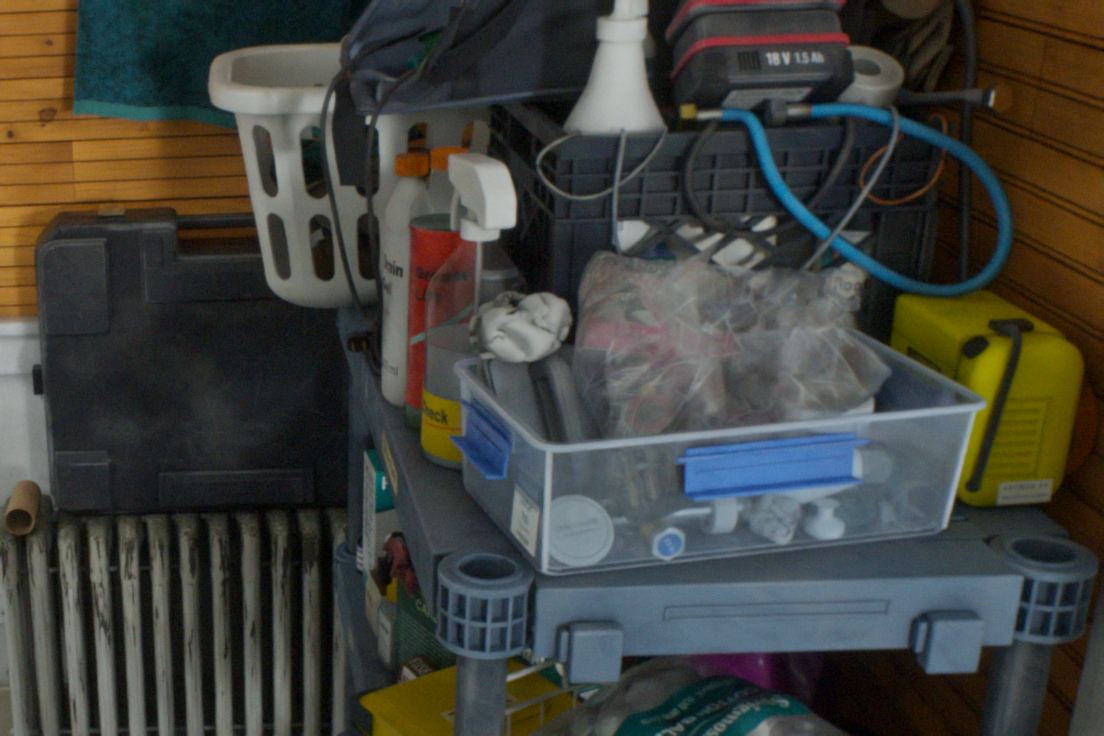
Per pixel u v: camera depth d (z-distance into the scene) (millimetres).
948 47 1537
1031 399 1298
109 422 2298
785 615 1245
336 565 2205
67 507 2345
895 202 1400
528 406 1348
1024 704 1293
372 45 1685
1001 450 1316
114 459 2321
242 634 2458
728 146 1388
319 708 2422
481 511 1382
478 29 1517
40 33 2232
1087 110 1334
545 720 1578
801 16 1384
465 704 1312
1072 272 1365
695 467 1221
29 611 2513
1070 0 1355
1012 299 1465
